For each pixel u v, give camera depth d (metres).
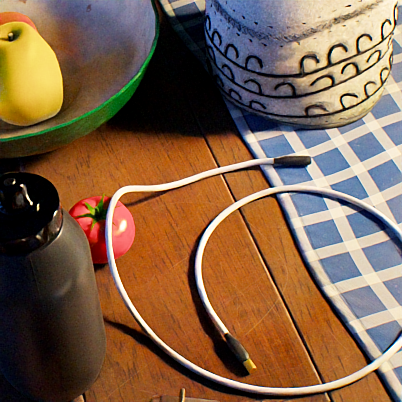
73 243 0.651
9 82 0.906
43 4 1.064
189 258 0.819
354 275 0.778
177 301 0.791
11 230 0.624
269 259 0.805
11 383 0.731
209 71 0.956
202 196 0.865
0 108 0.920
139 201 0.873
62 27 1.043
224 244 0.824
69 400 0.737
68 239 0.647
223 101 0.945
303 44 0.856
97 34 1.019
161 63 0.999
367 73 0.889
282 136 0.898
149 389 0.739
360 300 0.761
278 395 0.716
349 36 0.863
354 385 0.714
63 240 0.643
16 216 0.627
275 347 0.746
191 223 0.845
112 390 0.744
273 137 0.899
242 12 0.873
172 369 0.748
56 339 0.674
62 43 1.032
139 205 0.870
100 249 0.799
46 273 0.638
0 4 1.073
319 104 0.885
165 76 0.984
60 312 0.657
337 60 0.868
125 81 0.952
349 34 0.863
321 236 0.811
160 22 1.047
